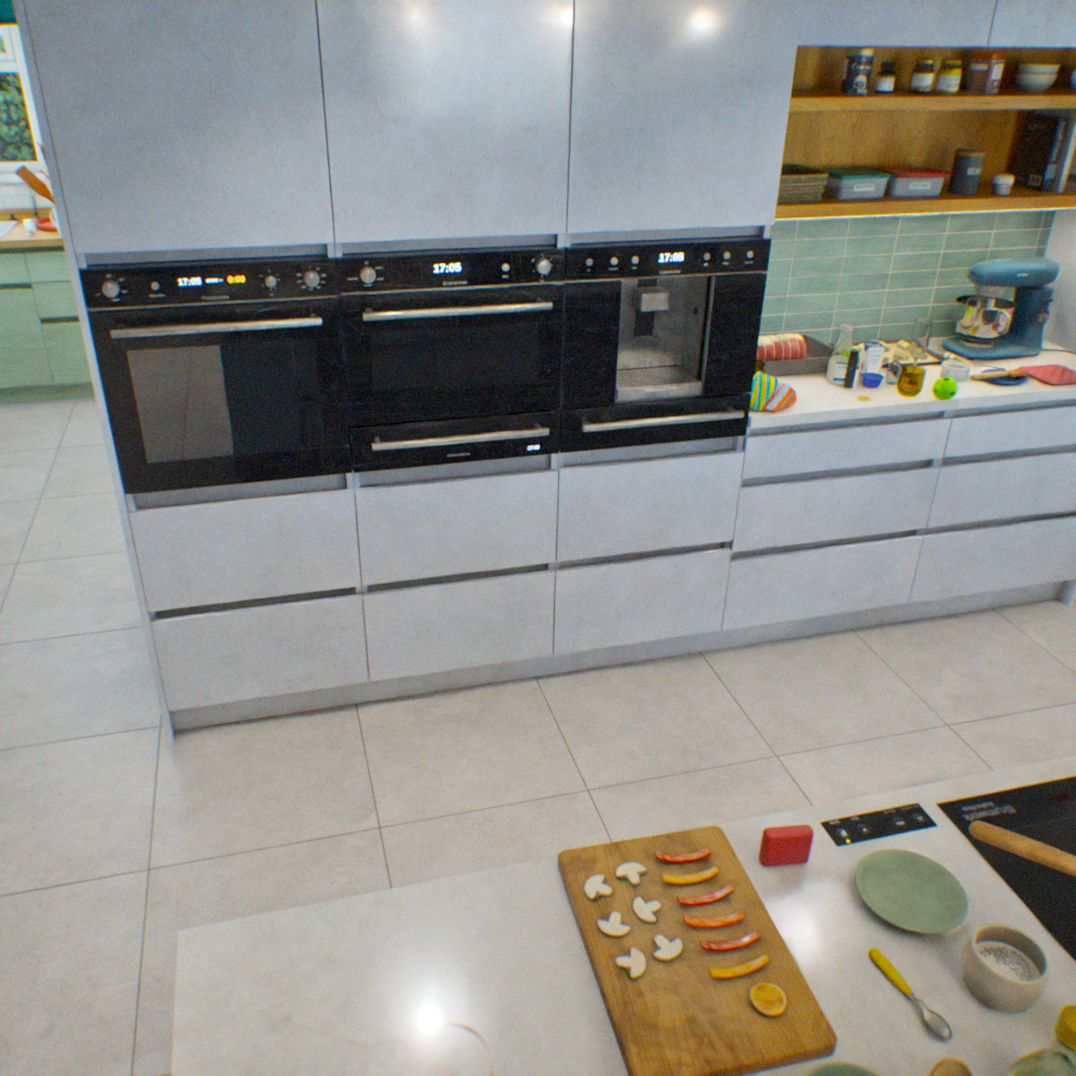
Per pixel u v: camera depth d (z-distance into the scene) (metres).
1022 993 1.185
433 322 2.609
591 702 3.223
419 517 2.874
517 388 2.760
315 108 2.295
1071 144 3.257
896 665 3.425
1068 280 3.596
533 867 1.410
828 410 3.052
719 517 3.152
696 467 3.039
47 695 3.222
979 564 3.550
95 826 2.716
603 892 1.338
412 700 3.221
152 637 2.835
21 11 2.066
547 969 1.262
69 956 2.348
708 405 2.946
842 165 3.319
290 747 3.012
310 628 2.956
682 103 2.505
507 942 1.297
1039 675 3.384
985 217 3.551
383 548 2.891
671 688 3.294
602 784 2.885
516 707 3.195
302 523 2.787
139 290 2.384
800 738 3.077
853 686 3.316
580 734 3.081
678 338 2.992
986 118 3.372
